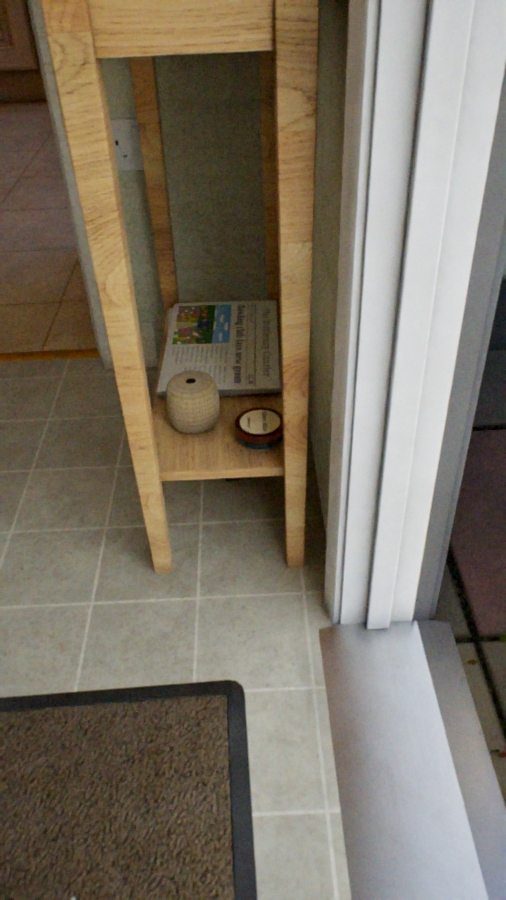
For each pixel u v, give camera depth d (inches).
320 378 41.88
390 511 31.74
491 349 59.57
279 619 38.35
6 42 127.53
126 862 28.83
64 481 47.95
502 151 22.51
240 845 29.26
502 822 29.65
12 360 60.51
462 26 19.88
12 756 32.54
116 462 49.34
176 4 23.64
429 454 30.33
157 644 37.36
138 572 41.34
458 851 28.57
